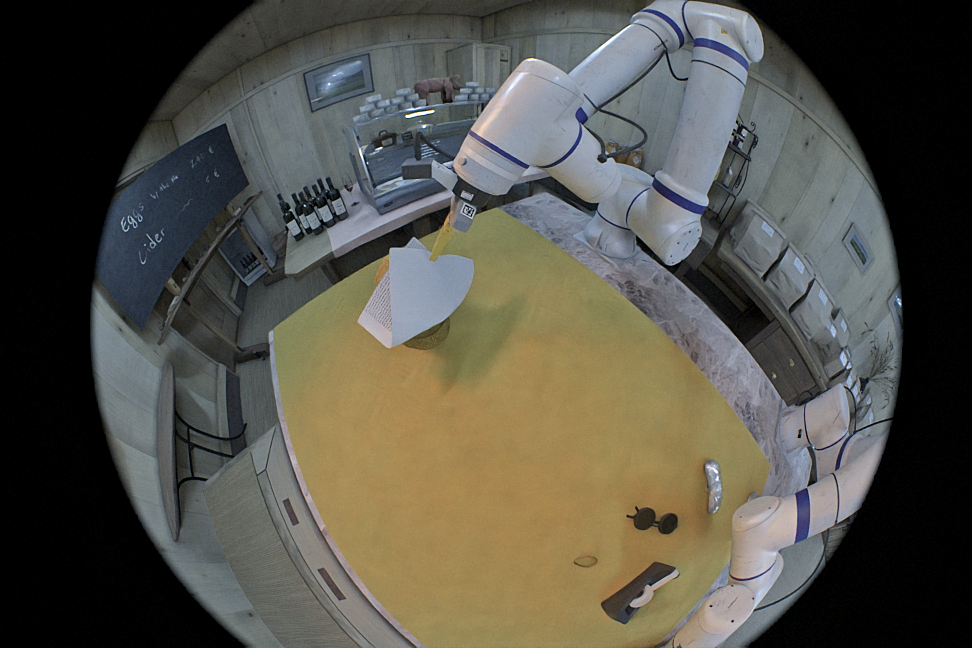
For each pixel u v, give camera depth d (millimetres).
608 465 380
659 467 364
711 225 1236
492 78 1870
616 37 159
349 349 517
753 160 713
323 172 2070
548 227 804
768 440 329
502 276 653
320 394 447
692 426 405
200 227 662
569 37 1035
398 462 383
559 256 709
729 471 318
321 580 212
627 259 708
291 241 1075
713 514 266
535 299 608
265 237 1895
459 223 299
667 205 405
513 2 795
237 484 287
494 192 285
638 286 651
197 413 574
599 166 271
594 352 522
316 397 442
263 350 1307
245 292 1804
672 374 484
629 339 542
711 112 179
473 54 1465
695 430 398
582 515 327
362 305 595
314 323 560
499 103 191
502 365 505
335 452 378
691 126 240
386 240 2153
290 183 1827
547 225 812
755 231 817
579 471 378
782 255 722
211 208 739
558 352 523
